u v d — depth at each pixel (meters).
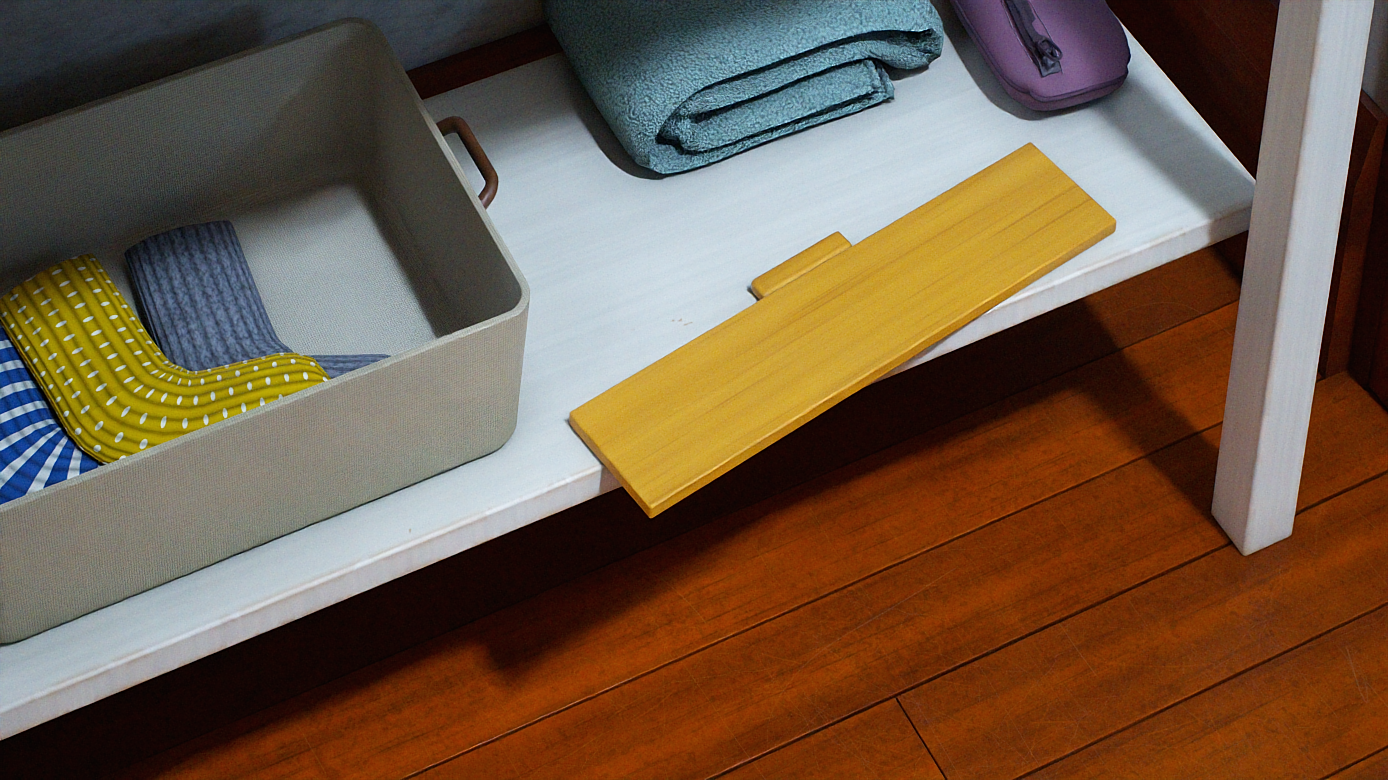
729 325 1.748
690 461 1.672
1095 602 1.878
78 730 1.794
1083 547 1.909
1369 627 1.867
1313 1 1.693
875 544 1.908
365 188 1.830
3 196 1.739
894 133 1.882
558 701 1.816
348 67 1.814
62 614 1.585
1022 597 1.879
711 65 1.834
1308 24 1.702
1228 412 1.881
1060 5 1.901
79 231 1.773
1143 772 1.786
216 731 1.796
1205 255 2.100
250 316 1.733
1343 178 1.768
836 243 1.798
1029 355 2.029
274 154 1.816
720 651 1.845
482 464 1.680
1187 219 1.831
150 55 1.830
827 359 1.729
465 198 1.700
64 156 1.748
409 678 1.826
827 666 1.838
